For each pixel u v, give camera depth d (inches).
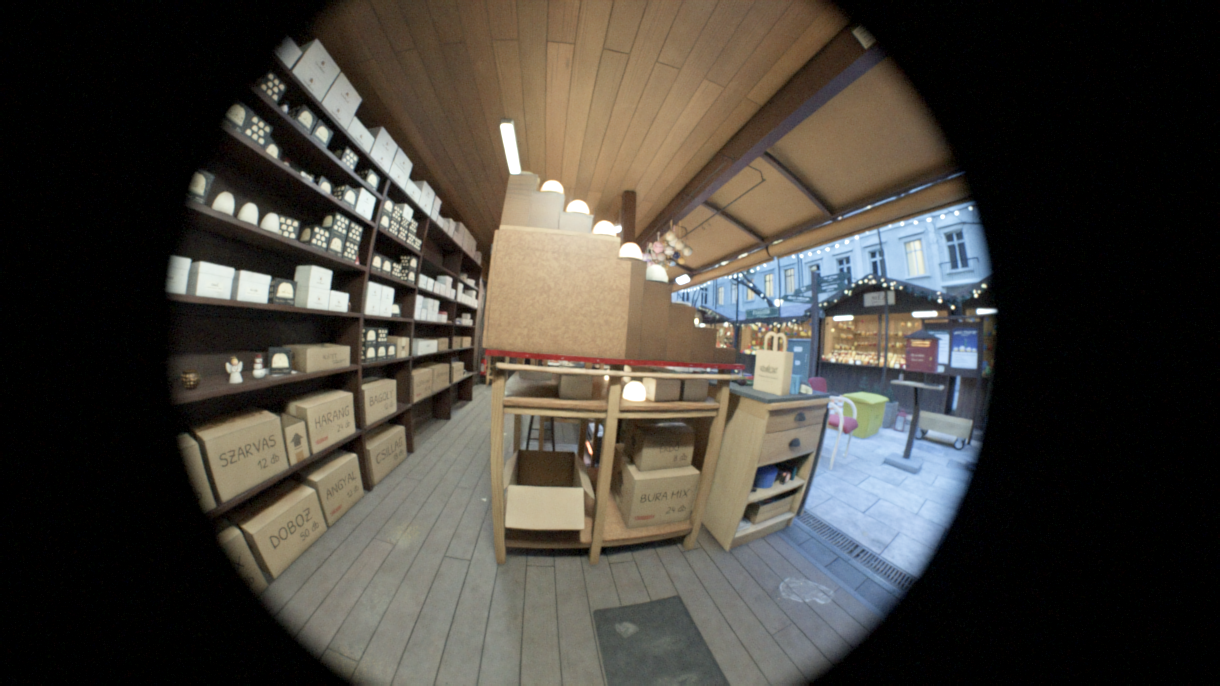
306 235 26.78
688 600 26.28
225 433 11.90
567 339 34.44
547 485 51.08
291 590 11.57
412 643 14.35
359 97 25.64
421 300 71.71
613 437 36.15
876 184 26.67
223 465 10.40
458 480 58.20
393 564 26.52
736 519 36.28
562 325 34.35
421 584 24.76
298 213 27.58
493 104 38.62
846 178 31.31
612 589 30.10
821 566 24.42
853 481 48.06
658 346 36.22
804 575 24.25
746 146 35.87
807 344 156.75
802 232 52.87
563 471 51.52
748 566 30.96
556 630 21.78
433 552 32.43
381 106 32.54
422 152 51.41
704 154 48.76
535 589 29.21
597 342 34.98
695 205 60.33
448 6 15.86
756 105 30.28
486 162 59.13
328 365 34.06
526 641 19.36
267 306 19.82
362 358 45.91
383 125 38.29
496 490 33.83
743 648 15.04
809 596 19.38
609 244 35.19
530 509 34.31
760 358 44.65
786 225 56.25
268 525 14.56
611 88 34.50
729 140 41.93
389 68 24.06
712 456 38.57
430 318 79.47
